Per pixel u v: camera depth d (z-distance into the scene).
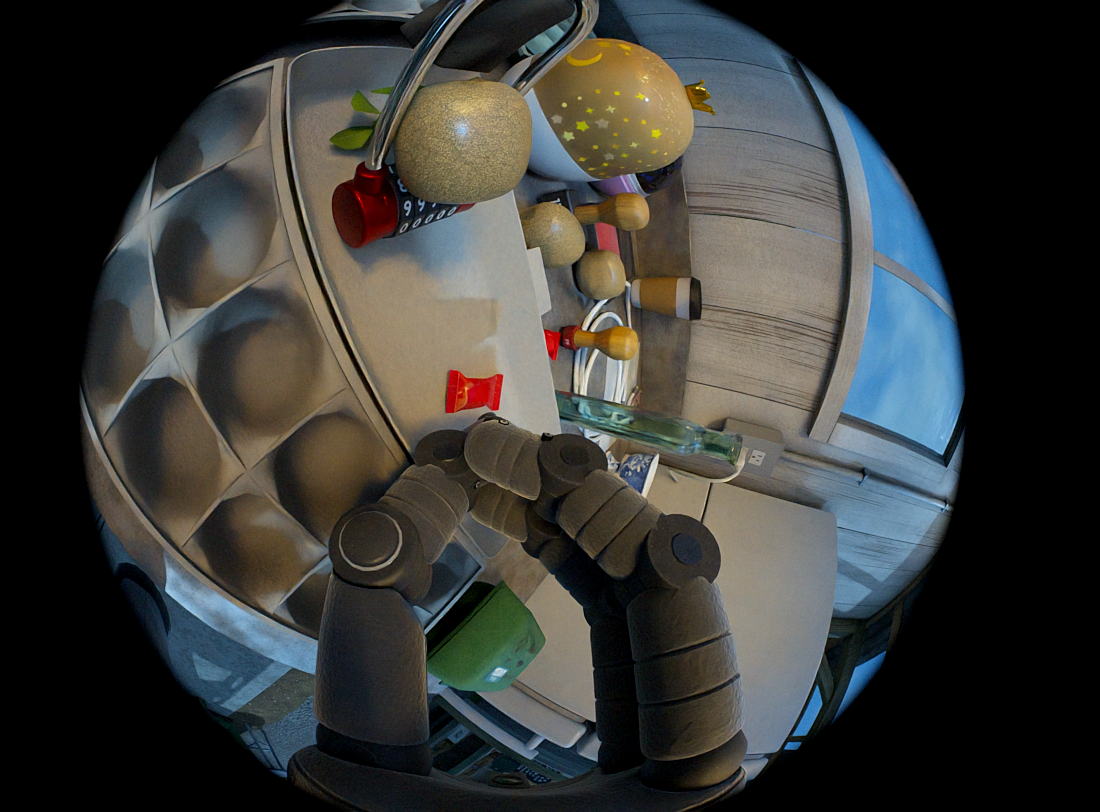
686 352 0.420
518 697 0.249
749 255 0.272
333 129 0.057
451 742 1.260
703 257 0.324
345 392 0.083
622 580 0.061
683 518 0.061
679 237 0.320
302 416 0.074
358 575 0.051
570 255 0.157
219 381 0.056
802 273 0.222
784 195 0.174
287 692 0.492
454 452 0.093
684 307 0.320
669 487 0.524
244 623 0.059
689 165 0.245
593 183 0.219
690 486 0.509
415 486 0.078
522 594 0.317
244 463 0.055
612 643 0.058
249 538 0.071
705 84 0.120
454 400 0.156
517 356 0.181
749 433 0.389
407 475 0.083
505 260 0.142
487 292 0.158
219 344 0.053
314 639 0.069
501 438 0.083
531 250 0.137
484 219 0.130
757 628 0.223
